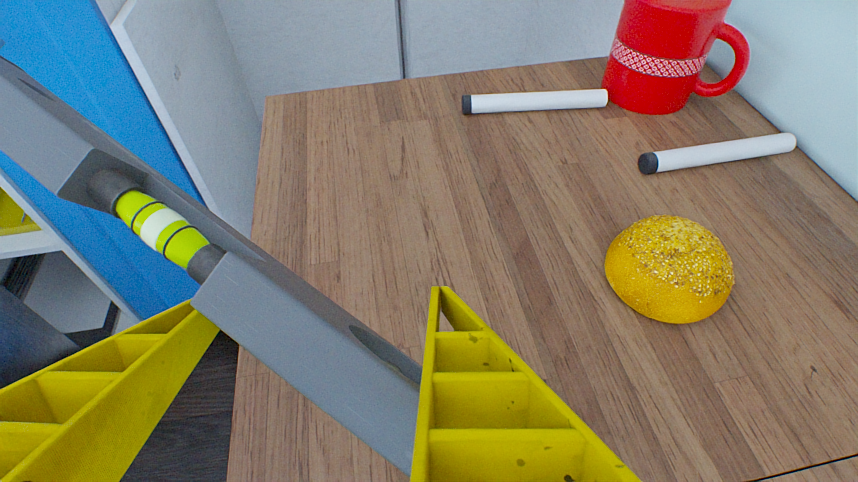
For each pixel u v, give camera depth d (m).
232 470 0.226
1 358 0.899
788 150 0.363
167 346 0.103
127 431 0.089
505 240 0.319
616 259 0.279
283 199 0.352
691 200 0.339
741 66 0.366
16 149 0.118
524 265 0.304
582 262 0.304
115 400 0.086
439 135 0.398
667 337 0.267
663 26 0.352
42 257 1.392
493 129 0.402
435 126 0.407
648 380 0.250
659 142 0.384
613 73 0.409
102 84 0.713
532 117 0.412
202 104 0.950
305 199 0.351
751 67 0.410
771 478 0.216
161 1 0.812
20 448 0.077
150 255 1.026
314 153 0.387
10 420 0.087
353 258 0.312
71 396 0.092
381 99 0.438
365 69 1.366
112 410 0.085
